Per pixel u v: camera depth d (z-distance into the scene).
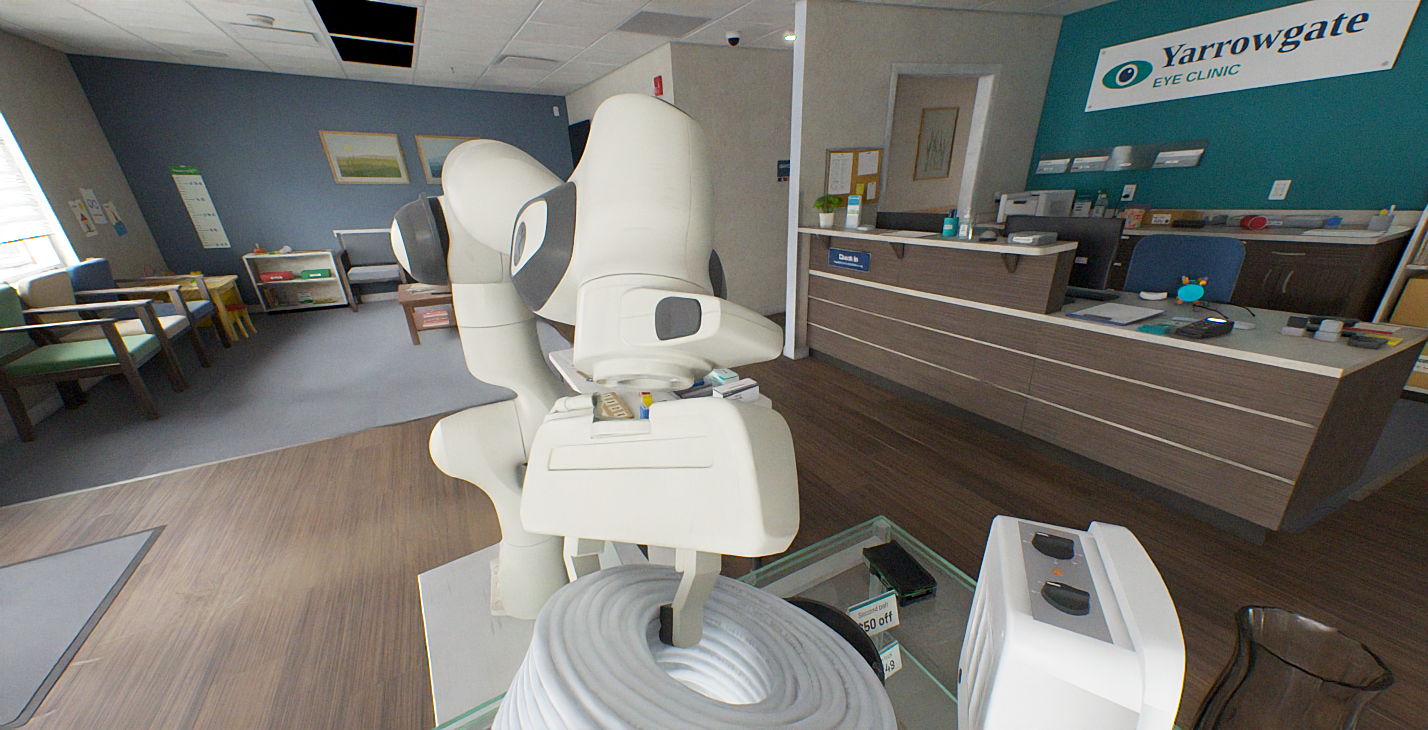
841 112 3.849
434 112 6.662
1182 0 4.009
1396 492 2.514
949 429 3.113
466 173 0.531
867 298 3.635
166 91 5.683
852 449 2.924
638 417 1.675
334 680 1.764
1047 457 2.808
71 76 5.332
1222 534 2.260
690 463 0.266
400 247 0.656
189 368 4.656
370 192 6.593
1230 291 2.742
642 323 0.278
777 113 5.057
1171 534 2.258
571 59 5.042
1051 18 4.565
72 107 5.187
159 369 4.656
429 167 6.777
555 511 0.328
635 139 0.311
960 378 3.116
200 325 5.888
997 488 2.557
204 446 3.321
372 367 4.532
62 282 4.068
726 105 4.787
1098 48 4.448
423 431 3.360
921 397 3.439
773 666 0.257
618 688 0.199
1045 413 2.737
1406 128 3.332
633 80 5.197
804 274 4.126
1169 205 4.232
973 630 0.539
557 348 4.858
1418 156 3.315
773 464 0.248
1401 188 3.380
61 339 3.910
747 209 5.199
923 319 3.259
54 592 2.239
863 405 3.454
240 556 2.358
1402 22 3.274
